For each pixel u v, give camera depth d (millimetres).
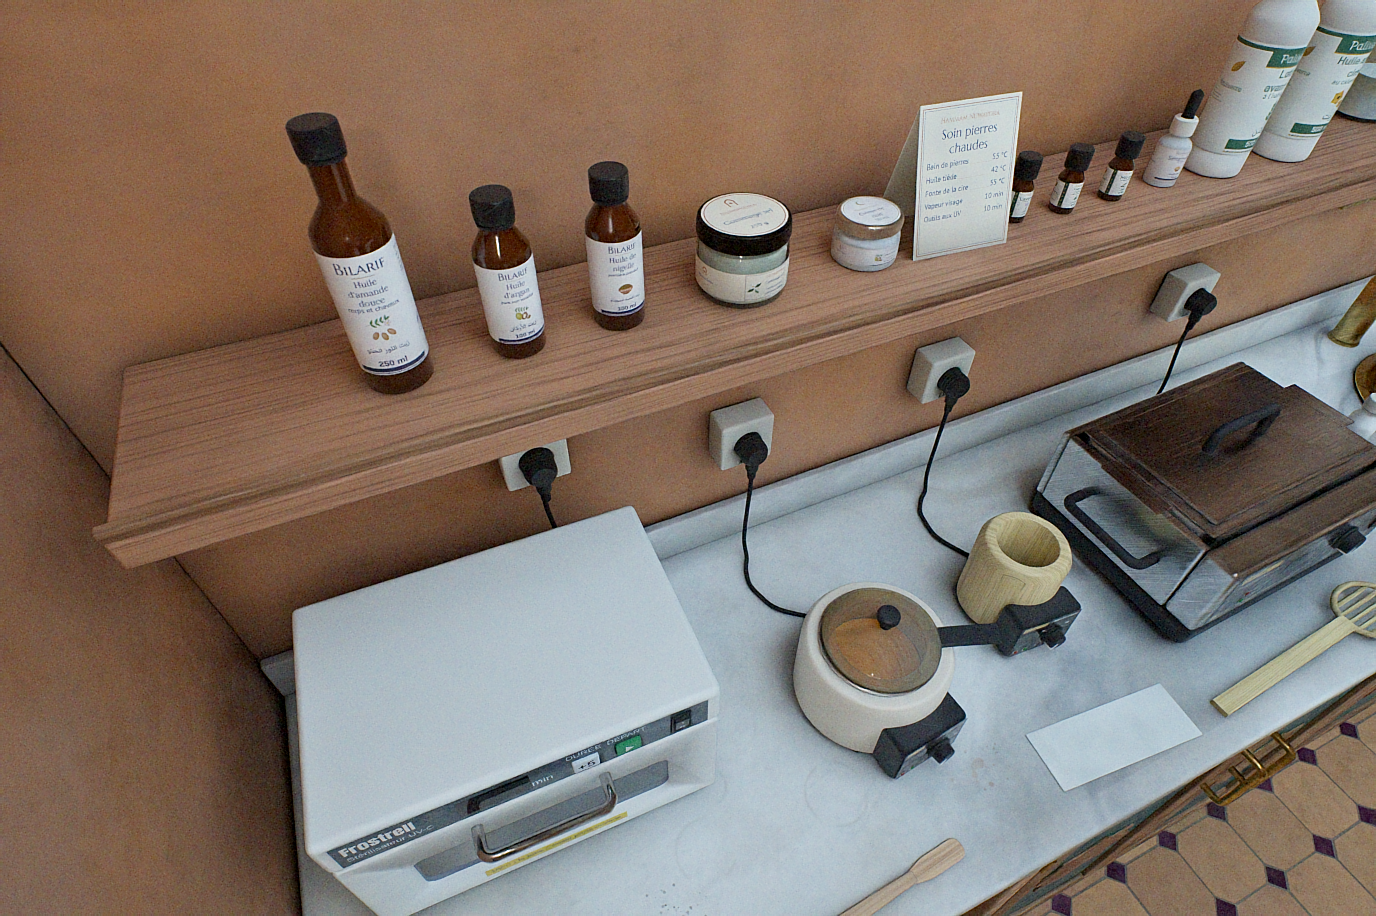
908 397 1097
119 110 498
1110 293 1138
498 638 722
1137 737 898
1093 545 1048
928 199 696
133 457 534
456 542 902
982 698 932
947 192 699
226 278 596
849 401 1044
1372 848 1634
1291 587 1049
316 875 791
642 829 824
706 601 1029
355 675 695
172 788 602
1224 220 771
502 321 585
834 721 851
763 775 866
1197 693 938
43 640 498
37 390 591
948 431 1173
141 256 561
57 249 536
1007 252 732
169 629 687
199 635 748
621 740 673
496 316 583
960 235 724
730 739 895
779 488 1082
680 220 737
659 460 959
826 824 829
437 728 660
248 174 555
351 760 640
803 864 801
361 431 554
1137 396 1330
